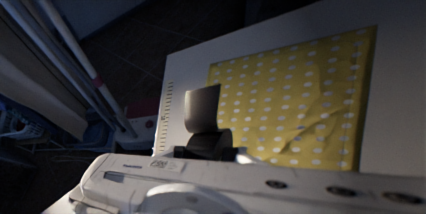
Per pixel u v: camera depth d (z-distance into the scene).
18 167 1.652
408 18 0.193
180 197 0.096
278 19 0.266
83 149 1.437
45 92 0.716
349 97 0.205
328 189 0.082
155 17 1.304
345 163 0.196
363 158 0.191
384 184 0.077
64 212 0.567
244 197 0.094
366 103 0.196
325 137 0.210
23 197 1.927
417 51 0.185
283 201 0.086
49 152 1.798
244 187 0.098
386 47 0.198
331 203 0.076
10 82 0.604
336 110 0.209
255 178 0.101
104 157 0.183
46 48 0.619
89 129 1.439
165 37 1.210
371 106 0.195
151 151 1.027
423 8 0.188
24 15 0.428
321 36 0.233
